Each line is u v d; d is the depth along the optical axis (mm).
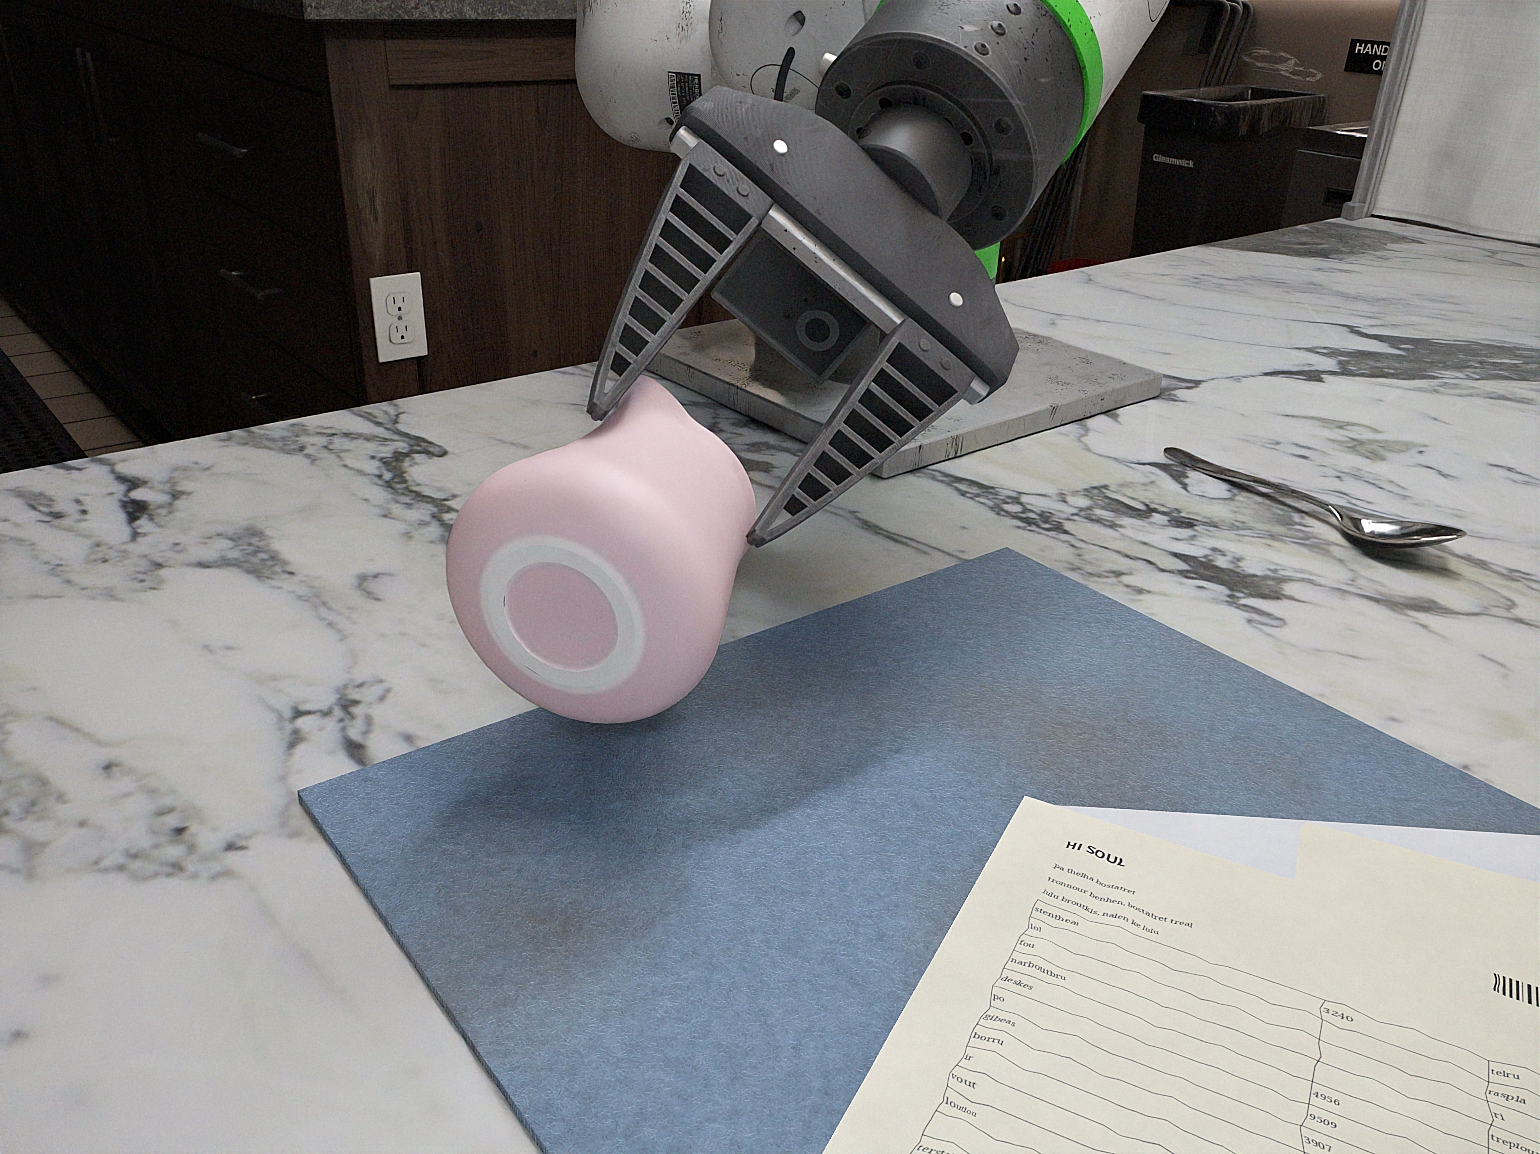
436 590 601
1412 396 924
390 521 667
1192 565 657
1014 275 4398
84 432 2949
